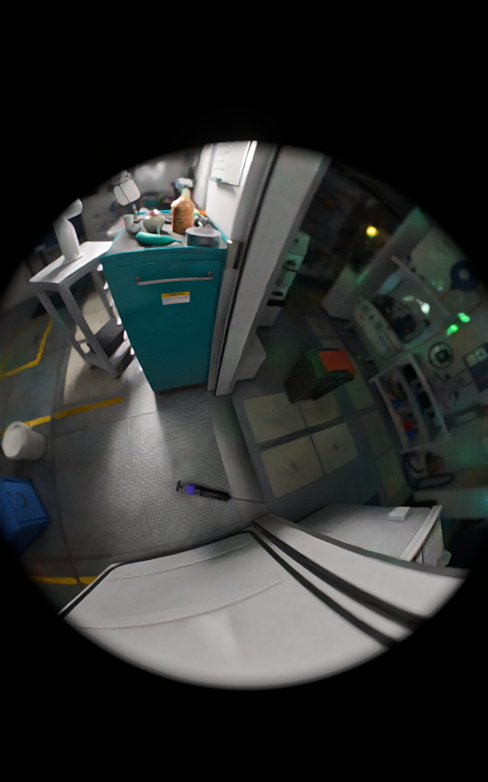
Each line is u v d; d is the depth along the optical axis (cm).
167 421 117.7
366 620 17.8
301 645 17.8
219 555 72.9
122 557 77.5
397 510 61.5
